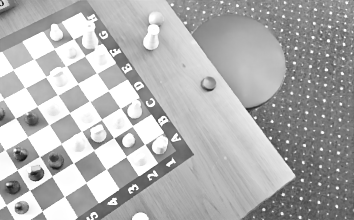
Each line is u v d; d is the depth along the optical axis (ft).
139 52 3.370
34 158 3.004
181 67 3.385
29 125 3.069
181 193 3.081
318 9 6.619
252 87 4.398
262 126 5.895
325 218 5.633
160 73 3.342
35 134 3.056
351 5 6.727
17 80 3.156
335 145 5.969
